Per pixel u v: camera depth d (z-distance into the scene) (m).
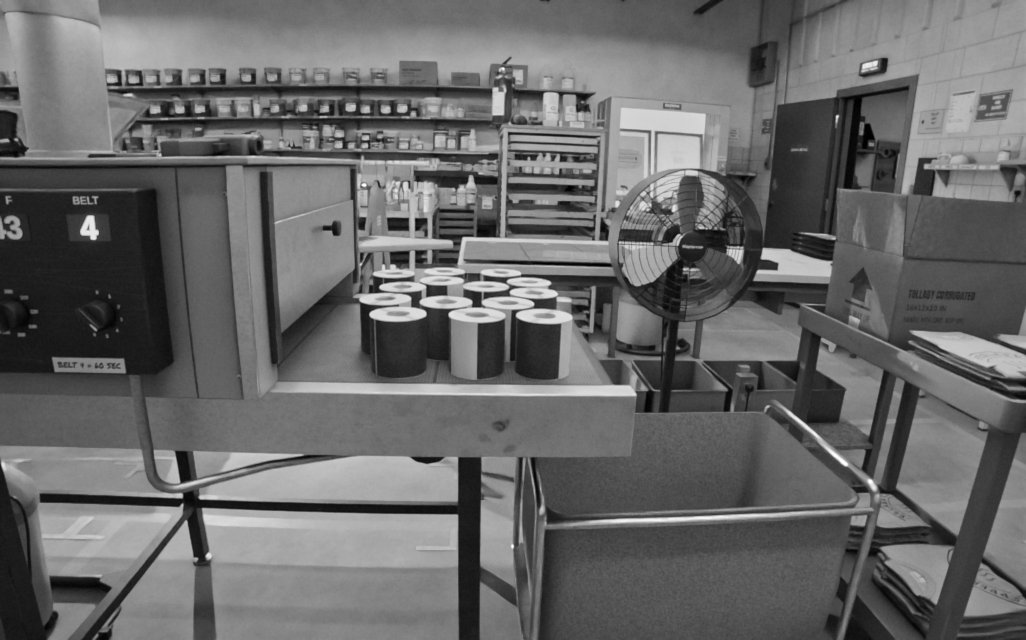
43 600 1.392
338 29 6.299
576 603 1.202
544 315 1.088
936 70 3.926
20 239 0.728
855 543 1.664
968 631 1.288
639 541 1.177
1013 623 1.307
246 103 6.092
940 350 1.253
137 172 0.774
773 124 6.378
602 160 3.946
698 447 1.687
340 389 0.938
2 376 0.837
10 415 0.898
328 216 1.253
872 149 6.190
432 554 1.908
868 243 1.496
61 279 0.747
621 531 1.168
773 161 6.091
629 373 2.689
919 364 1.242
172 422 0.921
